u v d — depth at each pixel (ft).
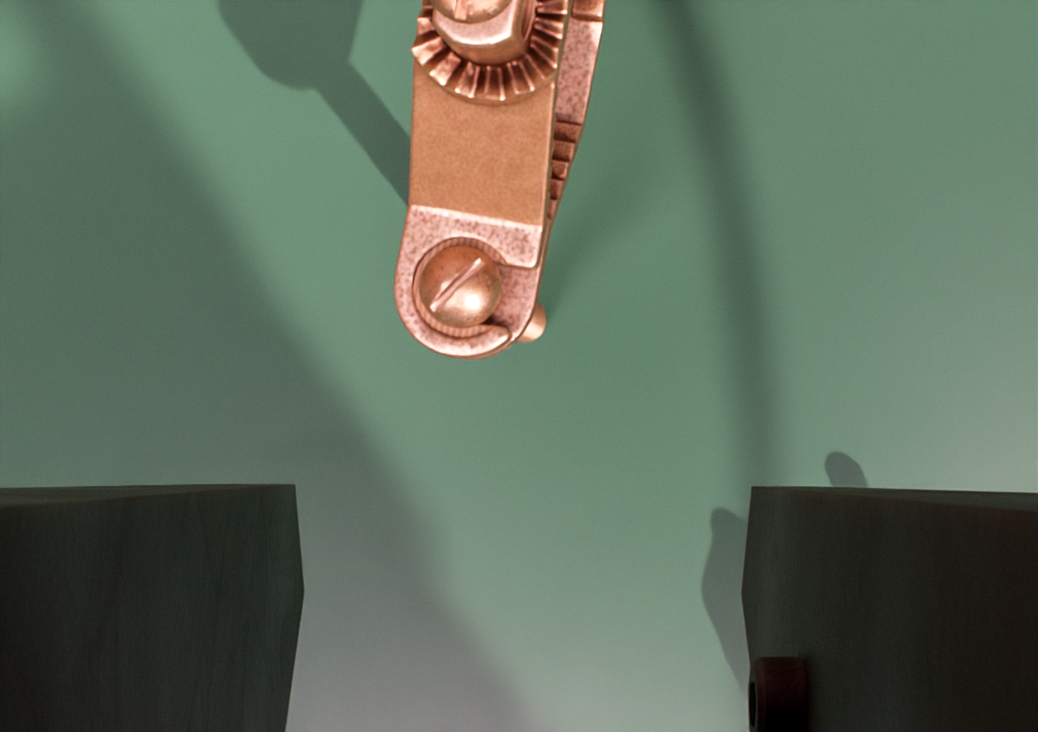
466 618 0.970
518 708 0.965
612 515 0.962
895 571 0.296
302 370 0.987
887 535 0.303
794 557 0.408
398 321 0.981
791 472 0.951
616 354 0.965
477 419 0.973
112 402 1.000
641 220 0.966
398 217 0.983
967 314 0.942
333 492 0.982
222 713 0.369
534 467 0.968
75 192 1.007
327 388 0.985
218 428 0.992
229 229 0.995
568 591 0.964
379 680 0.975
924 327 0.944
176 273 0.998
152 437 0.996
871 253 0.949
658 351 0.962
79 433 1.002
